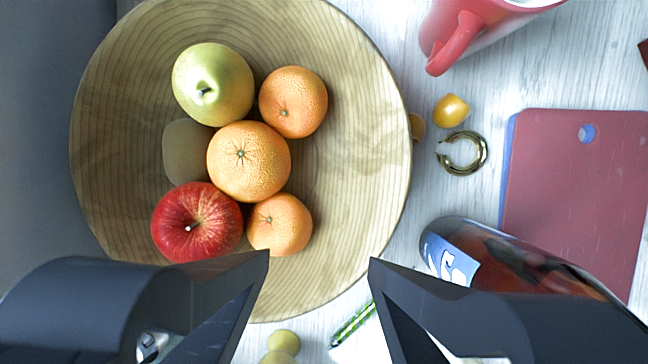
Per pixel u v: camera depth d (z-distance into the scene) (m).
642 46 0.261
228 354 0.078
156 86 0.246
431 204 0.293
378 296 0.099
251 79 0.220
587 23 0.265
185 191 0.213
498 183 0.287
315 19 0.207
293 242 0.238
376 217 0.231
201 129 0.242
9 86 0.206
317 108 0.226
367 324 0.313
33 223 0.229
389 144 0.222
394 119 0.211
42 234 0.237
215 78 0.174
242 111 0.223
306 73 0.223
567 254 0.286
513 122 0.275
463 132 0.278
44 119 0.233
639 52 0.266
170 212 0.208
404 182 0.211
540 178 0.277
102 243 0.226
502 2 0.158
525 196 0.280
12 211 0.213
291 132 0.239
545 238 0.285
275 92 0.219
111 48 0.209
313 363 0.322
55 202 0.247
